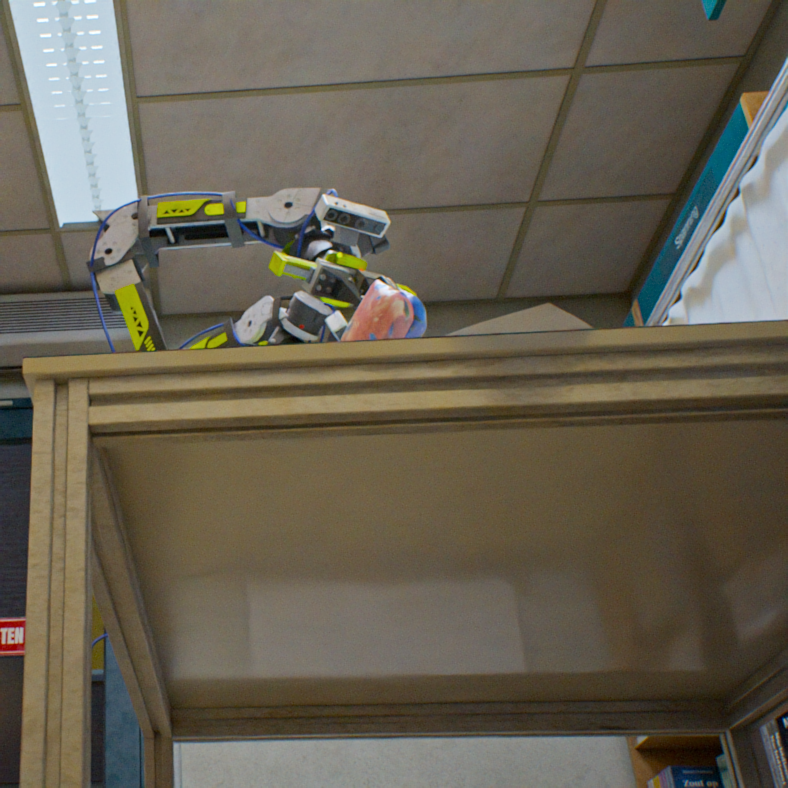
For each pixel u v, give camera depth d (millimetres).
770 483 1353
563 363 1101
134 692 1930
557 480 1347
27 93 3429
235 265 4189
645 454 1289
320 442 1265
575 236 4050
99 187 3808
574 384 1102
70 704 995
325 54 3311
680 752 3573
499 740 3671
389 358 1113
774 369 1091
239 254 4131
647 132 3600
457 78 3390
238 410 1109
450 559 1560
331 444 1269
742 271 2154
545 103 3488
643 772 3555
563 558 1555
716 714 2142
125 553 1441
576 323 1095
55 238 4039
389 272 4230
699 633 1821
